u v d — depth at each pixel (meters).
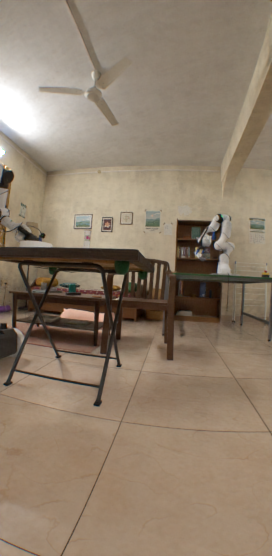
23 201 4.036
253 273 3.932
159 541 0.357
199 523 0.402
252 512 0.411
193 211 4.165
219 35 1.549
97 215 4.484
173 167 4.263
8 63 1.915
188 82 2.231
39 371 1.332
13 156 3.597
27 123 3.063
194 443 0.741
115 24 1.547
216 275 2.535
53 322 2.227
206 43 1.671
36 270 4.637
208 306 4.031
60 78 2.234
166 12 1.388
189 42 1.691
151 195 4.315
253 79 1.957
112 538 0.363
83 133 3.373
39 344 1.897
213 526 0.387
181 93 2.423
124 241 4.367
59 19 1.458
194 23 1.467
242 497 0.470
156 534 0.377
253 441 0.725
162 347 2.102
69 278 4.528
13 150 3.572
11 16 1.335
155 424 0.870
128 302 1.820
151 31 1.611
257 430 0.793
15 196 3.794
